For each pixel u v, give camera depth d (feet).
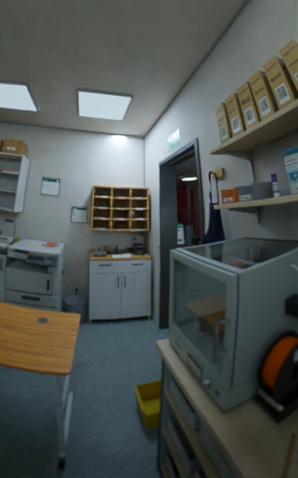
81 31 4.356
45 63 5.366
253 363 0.817
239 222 3.139
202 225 4.255
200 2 3.543
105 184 9.254
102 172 9.473
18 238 7.163
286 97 1.842
